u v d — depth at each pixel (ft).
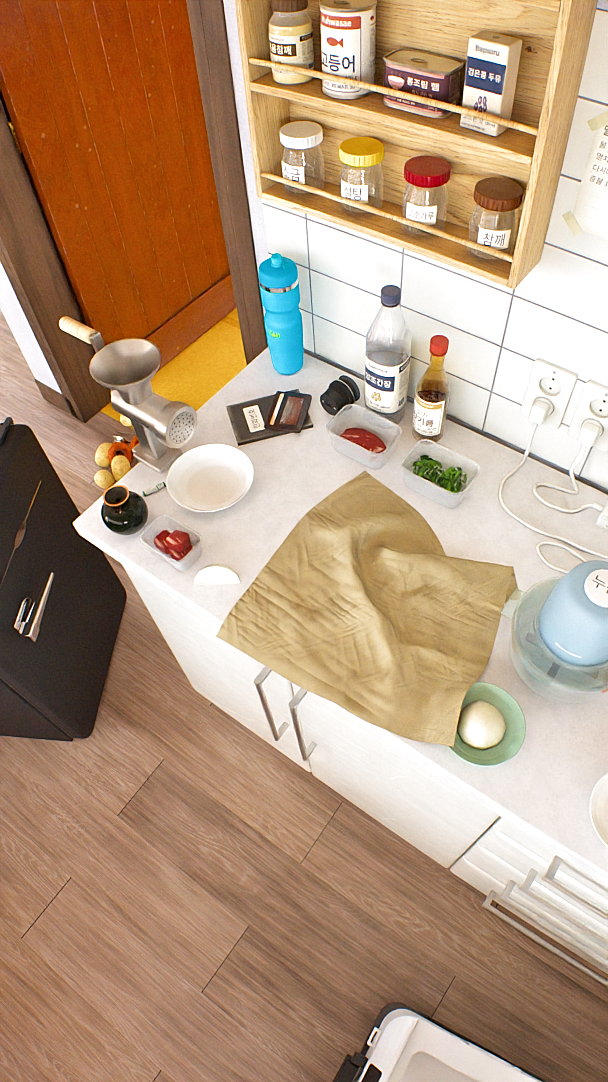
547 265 2.988
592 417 3.431
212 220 7.957
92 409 7.970
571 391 3.394
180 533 3.423
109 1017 4.591
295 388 4.272
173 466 3.771
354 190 3.016
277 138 3.185
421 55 2.533
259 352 4.799
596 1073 4.345
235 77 3.186
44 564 4.792
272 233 3.867
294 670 3.179
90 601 5.631
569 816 2.788
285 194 3.279
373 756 3.647
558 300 3.088
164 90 6.367
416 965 4.804
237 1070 4.409
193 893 5.102
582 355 3.232
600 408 3.390
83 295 6.846
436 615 3.329
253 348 4.807
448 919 4.983
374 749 3.525
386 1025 3.551
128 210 6.813
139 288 7.518
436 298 3.514
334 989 4.718
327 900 5.073
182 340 8.549
